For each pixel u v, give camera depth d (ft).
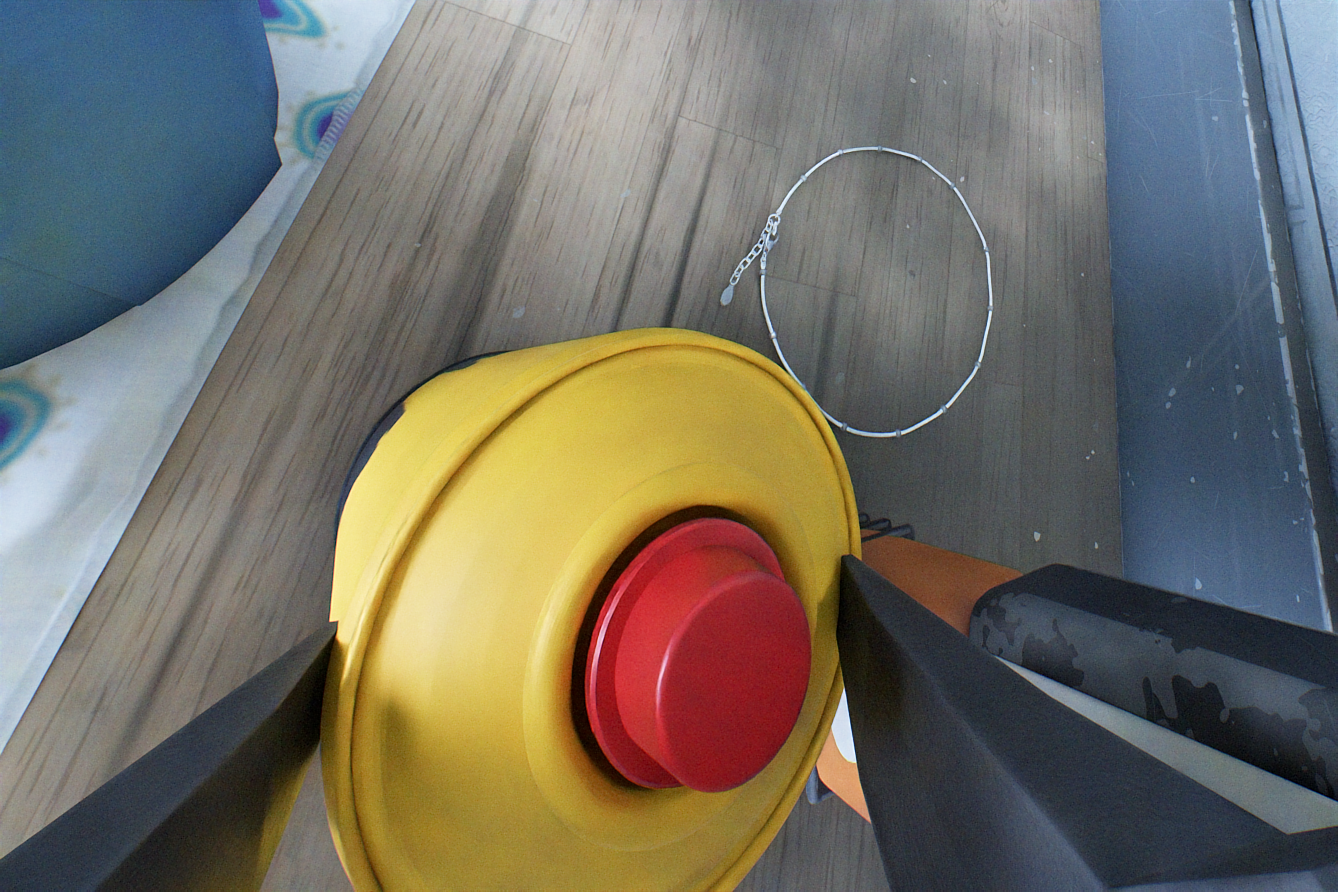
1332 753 0.266
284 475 0.601
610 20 0.909
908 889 0.242
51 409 0.544
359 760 0.239
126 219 0.431
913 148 1.100
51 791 0.485
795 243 0.934
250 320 0.625
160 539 0.552
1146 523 1.013
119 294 0.525
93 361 0.565
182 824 0.191
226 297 0.620
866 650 0.287
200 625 0.547
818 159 1.000
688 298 0.834
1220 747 0.295
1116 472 1.080
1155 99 1.292
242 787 0.214
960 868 0.219
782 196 0.949
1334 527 0.868
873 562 0.530
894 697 0.263
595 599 0.275
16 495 0.519
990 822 0.209
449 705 0.240
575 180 0.815
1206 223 1.114
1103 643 0.355
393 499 0.298
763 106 0.984
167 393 0.580
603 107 0.863
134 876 0.177
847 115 1.055
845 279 0.953
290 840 0.532
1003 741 0.217
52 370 0.551
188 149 0.440
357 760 0.239
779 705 0.230
